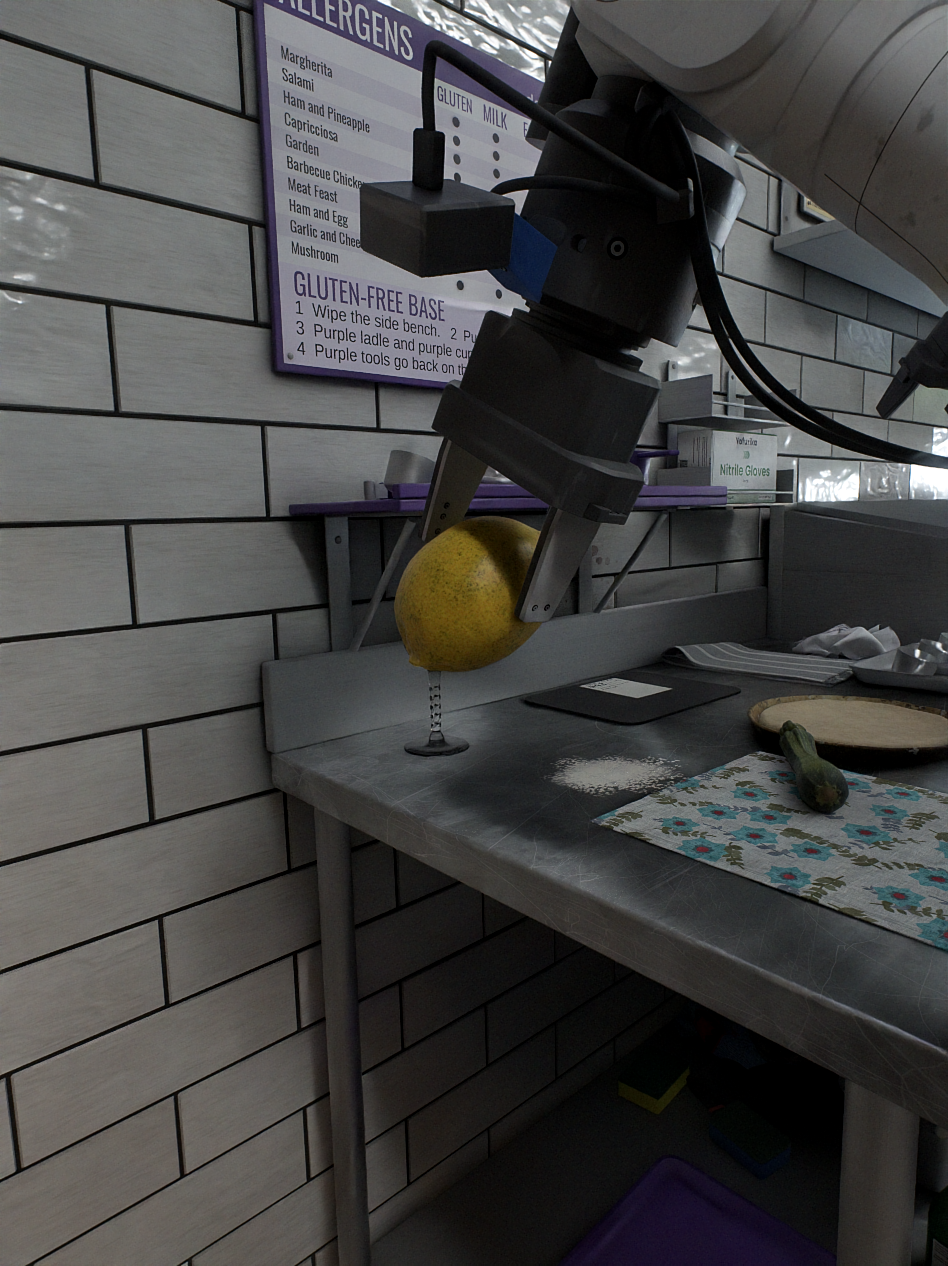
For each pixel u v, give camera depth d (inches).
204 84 30.77
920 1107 14.92
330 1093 35.83
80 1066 31.03
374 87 35.03
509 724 37.69
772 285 59.78
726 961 17.82
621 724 37.07
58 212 27.86
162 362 30.66
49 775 29.33
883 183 9.86
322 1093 38.90
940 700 40.27
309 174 33.36
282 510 34.63
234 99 31.60
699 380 48.69
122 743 30.98
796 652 53.91
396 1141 42.39
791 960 17.56
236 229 32.16
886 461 76.75
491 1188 41.51
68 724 29.60
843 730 33.59
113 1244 32.56
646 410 14.07
